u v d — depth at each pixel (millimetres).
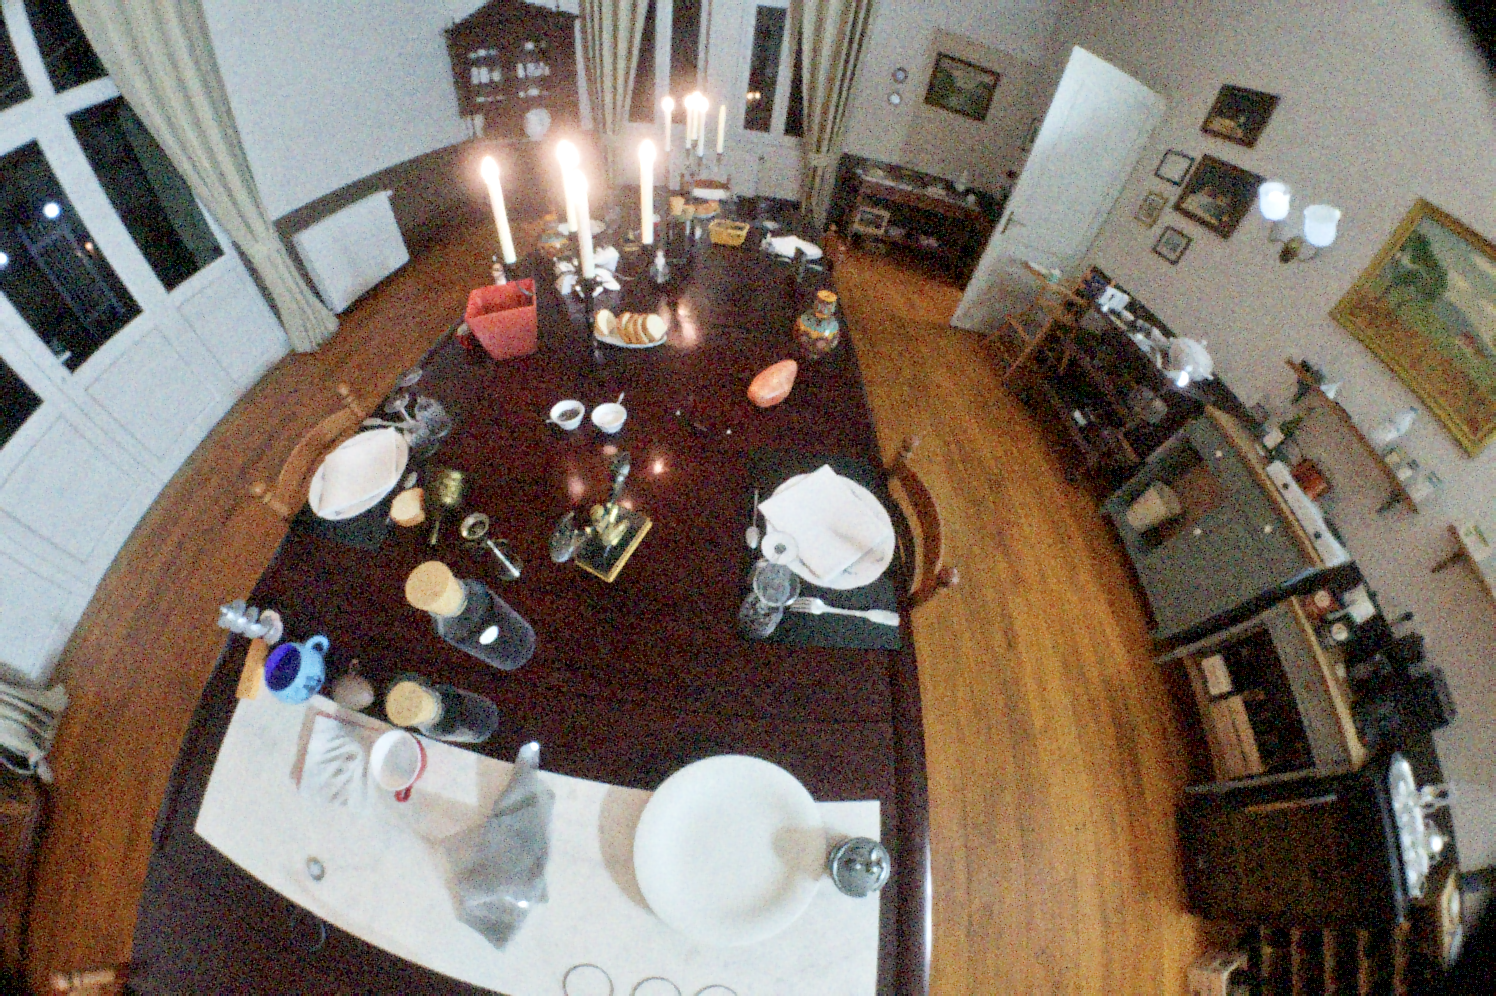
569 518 545
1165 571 1397
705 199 2202
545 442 865
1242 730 834
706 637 638
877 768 521
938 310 3236
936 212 3840
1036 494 1942
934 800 1045
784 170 3735
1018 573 1617
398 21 1855
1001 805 1019
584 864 410
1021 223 2218
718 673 603
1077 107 1540
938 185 3498
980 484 1942
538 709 537
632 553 720
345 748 431
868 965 337
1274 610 812
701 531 762
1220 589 1089
